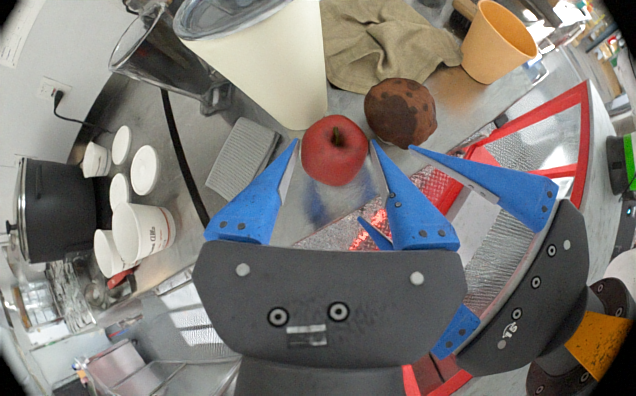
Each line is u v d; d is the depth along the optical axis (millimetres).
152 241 231
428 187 1029
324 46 225
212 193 254
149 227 228
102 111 353
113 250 231
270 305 64
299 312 61
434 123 157
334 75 217
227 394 729
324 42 224
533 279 56
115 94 349
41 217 157
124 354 1122
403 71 211
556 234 53
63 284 401
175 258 288
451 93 204
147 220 228
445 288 61
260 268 76
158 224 249
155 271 298
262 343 53
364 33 211
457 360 68
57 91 172
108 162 333
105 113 369
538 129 844
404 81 152
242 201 114
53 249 190
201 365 1191
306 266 76
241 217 103
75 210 266
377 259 76
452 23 200
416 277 66
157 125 308
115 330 1594
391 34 181
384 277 69
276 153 240
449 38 195
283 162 148
